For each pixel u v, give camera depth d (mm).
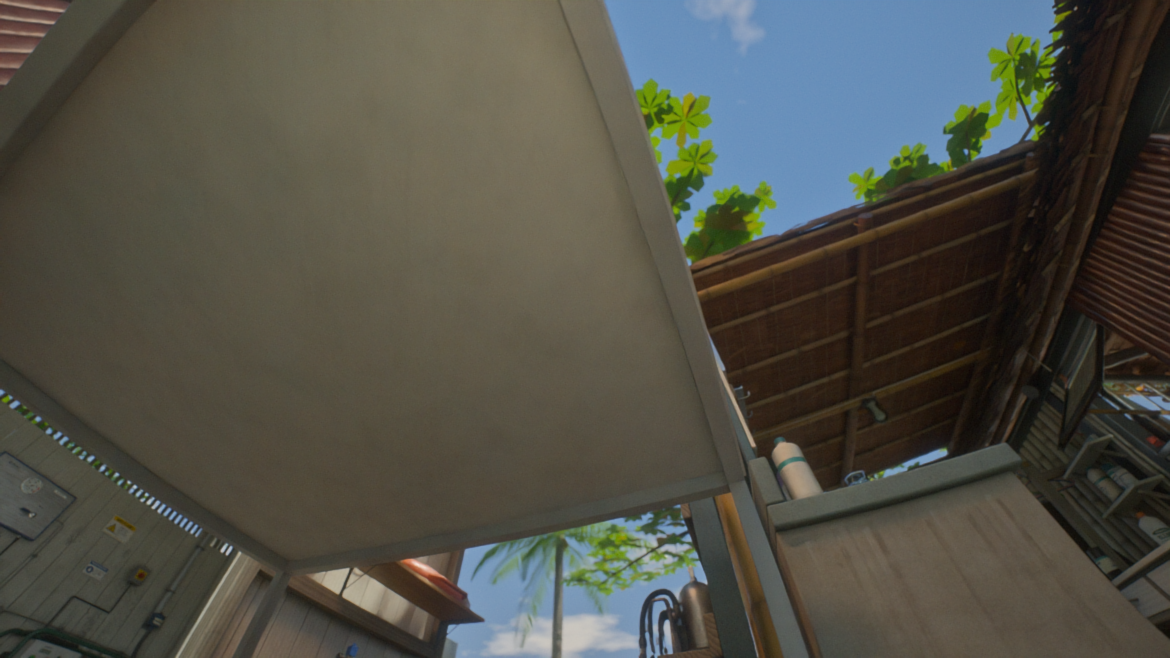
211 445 881
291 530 1114
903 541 759
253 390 767
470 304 644
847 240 1907
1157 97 1239
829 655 662
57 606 2098
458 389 756
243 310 653
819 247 2091
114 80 437
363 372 733
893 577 717
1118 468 1666
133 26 403
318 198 541
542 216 558
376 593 1930
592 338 683
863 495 850
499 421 808
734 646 760
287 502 1018
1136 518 1641
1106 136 1468
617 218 559
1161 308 1321
